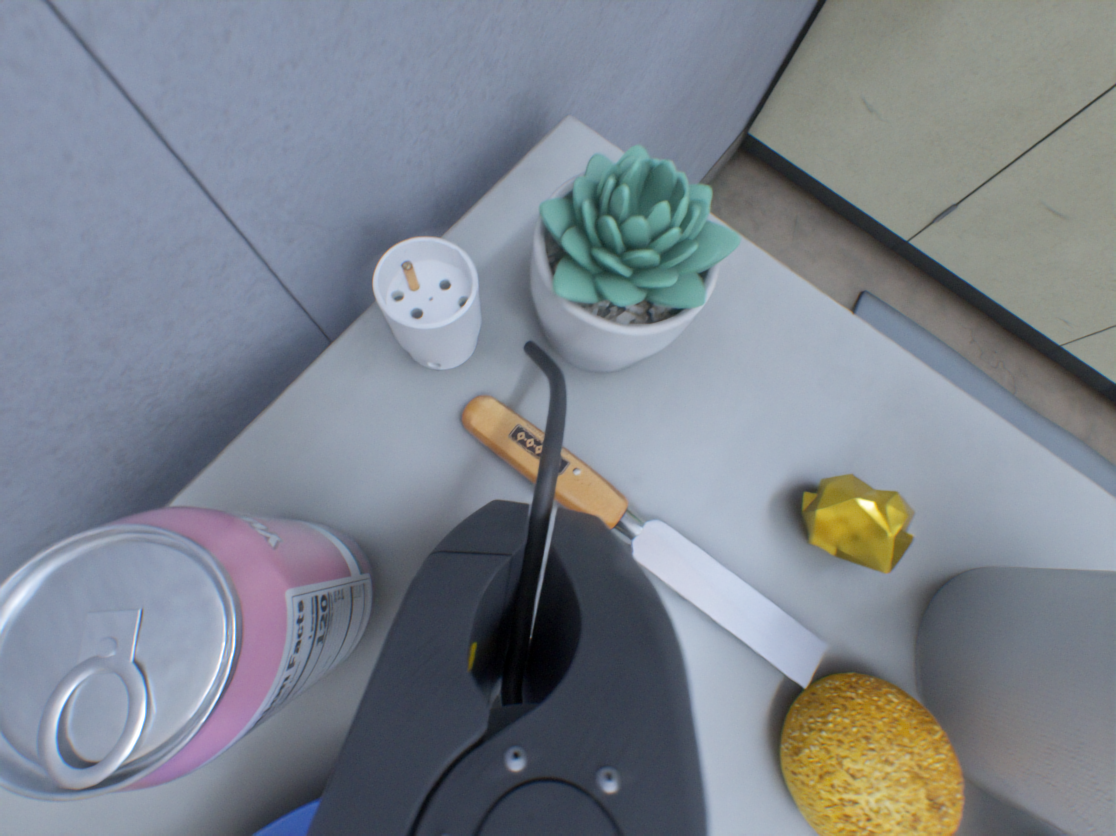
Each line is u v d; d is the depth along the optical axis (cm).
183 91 13.4
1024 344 120.2
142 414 19.4
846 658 23.1
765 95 110.0
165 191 14.7
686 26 41.9
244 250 18.5
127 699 10.3
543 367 22.4
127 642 10.5
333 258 23.0
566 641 12.4
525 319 26.0
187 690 10.5
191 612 10.9
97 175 13.0
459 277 21.7
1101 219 86.8
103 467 19.5
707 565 22.5
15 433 15.6
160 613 10.8
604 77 34.9
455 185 27.7
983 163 91.1
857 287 119.2
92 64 11.5
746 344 27.0
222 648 10.8
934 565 24.8
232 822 18.9
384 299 20.7
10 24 10.0
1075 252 93.0
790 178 125.2
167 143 14.0
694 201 19.0
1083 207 87.1
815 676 22.7
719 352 26.7
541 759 8.2
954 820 18.8
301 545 14.8
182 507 12.6
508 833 7.3
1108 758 15.9
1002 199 93.7
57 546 10.7
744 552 23.9
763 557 24.0
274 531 13.9
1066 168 84.4
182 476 24.0
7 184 11.6
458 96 23.0
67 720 10.1
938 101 88.1
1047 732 17.7
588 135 29.7
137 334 17.0
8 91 10.6
